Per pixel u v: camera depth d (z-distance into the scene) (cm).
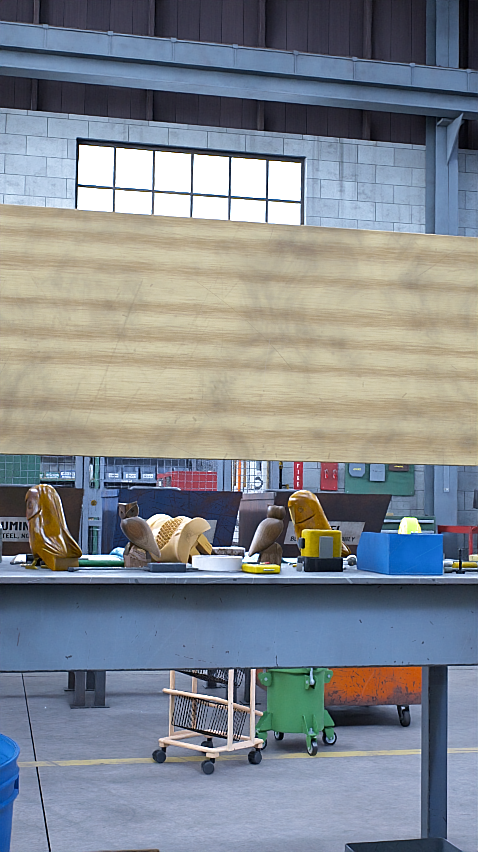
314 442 199.6
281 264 200.4
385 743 489.1
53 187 1137.2
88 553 1121.4
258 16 1208.7
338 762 450.8
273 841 342.3
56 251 192.0
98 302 193.0
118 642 192.2
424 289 206.0
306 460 199.1
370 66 1143.4
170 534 223.7
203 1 1198.0
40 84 1155.1
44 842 337.6
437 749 271.7
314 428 199.8
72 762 443.2
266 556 222.4
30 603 189.5
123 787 405.2
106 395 192.3
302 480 1173.0
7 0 1153.4
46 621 189.9
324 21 1226.0
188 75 1112.1
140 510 552.8
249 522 615.7
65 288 192.0
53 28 1075.4
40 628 189.6
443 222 1193.1
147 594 193.8
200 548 226.2
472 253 208.5
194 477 947.6
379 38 1238.5
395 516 1108.5
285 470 1170.1
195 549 223.5
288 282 200.5
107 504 597.6
